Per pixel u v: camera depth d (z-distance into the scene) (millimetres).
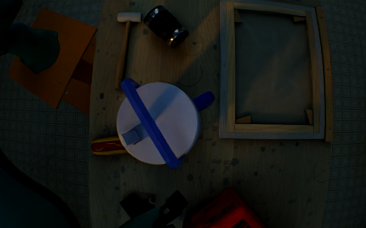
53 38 808
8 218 125
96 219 640
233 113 620
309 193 611
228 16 639
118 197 641
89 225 1393
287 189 616
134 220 336
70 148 1435
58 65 835
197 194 630
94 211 642
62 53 838
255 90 638
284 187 617
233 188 626
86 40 835
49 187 1426
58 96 826
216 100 645
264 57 643
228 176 629
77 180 1418
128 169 645
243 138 614
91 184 648
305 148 621
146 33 669
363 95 1349
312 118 610
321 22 625
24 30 624
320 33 623
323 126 602
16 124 1473
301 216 607
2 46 555
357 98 1351
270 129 612
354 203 1298
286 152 624
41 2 1535
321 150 618
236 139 635
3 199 132
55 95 827
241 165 629
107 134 655
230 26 637
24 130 1465
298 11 629
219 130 621
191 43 659
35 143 1453
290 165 621
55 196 181
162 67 659
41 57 762
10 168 158
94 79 668
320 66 614
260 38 647
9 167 158
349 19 1390
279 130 610
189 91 650
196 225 515
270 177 622
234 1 641
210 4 665
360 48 1371
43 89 832
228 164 631
